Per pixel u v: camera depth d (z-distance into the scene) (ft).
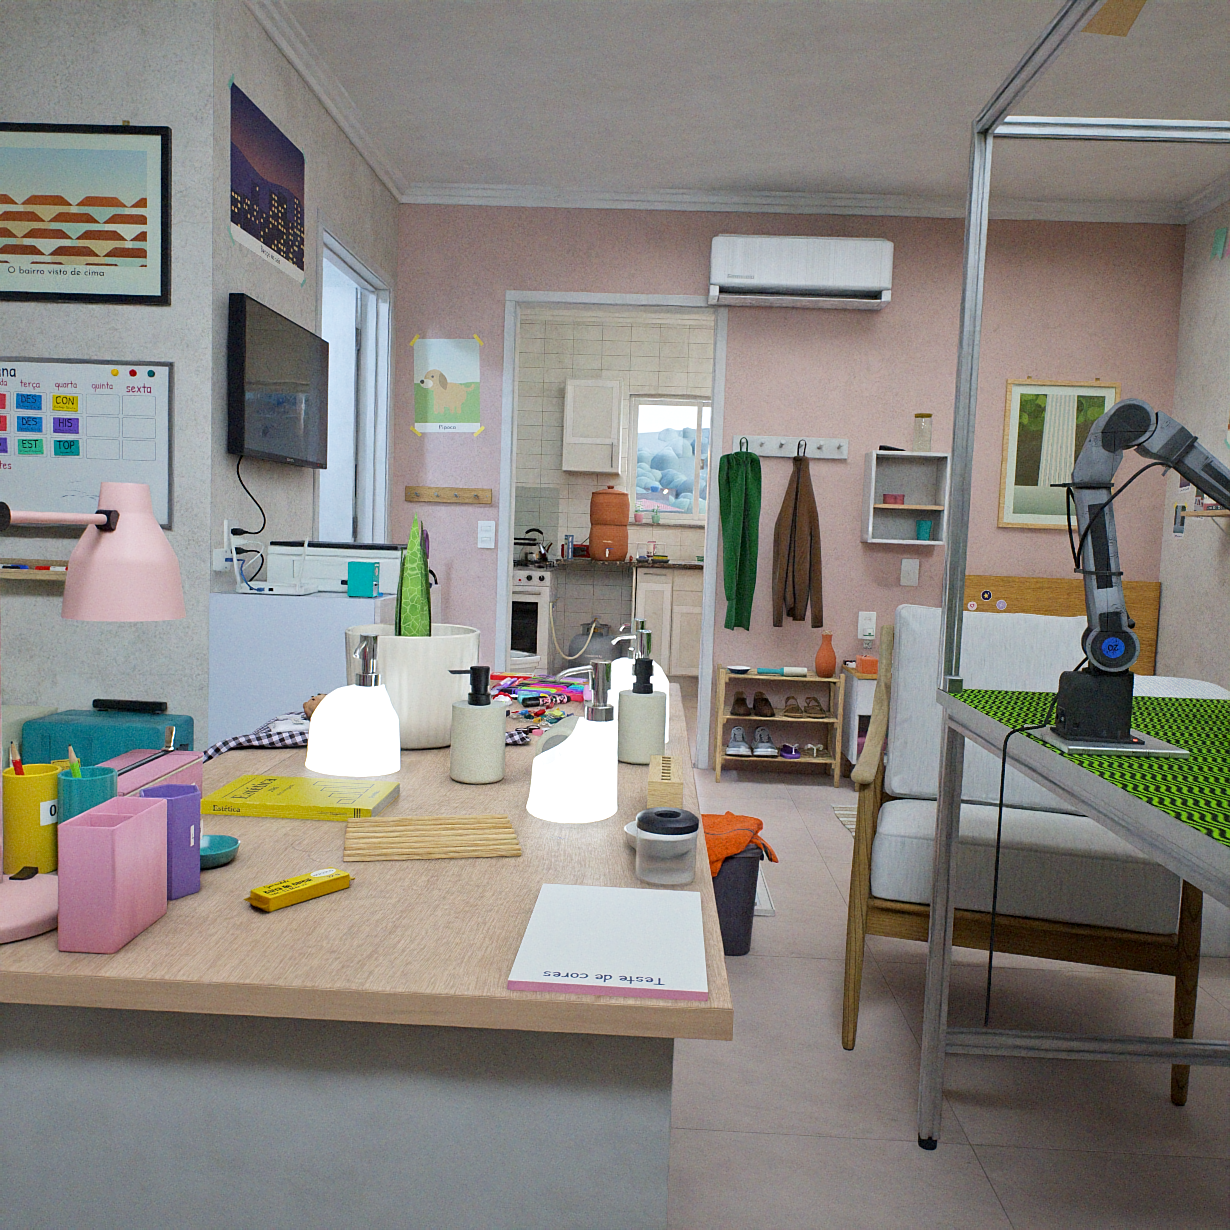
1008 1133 6.271
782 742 15.611
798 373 15.186
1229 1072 7.106
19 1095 2.627
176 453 9.160
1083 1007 8.027
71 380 9.116
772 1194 5.607
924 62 10.640
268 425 9.819
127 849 2.654
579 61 10.908
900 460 15.218
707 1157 5.918
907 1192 5.668
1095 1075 6.999
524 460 23.654
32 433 9.164
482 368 15.344
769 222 15.036
